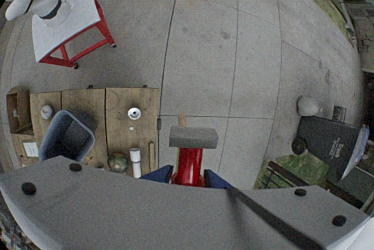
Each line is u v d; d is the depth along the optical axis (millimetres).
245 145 1621
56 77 881
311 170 2429
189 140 84
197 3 1042
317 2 1406
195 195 51
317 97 1865
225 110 1425
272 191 56
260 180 1902
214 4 1082
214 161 1557
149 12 966
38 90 834
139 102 465
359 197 1643
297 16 1368
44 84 848
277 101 1598
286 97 1628
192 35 1138
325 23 1590
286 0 1247
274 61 1441
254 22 1244
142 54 1077
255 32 1281
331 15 1640
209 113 1387
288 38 1417
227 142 1535
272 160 1787
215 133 89
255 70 1402
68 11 356
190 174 95
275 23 1311
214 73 1293
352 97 2593
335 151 1209
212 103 1368
